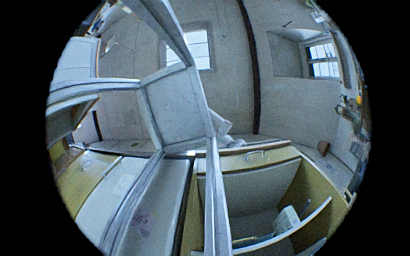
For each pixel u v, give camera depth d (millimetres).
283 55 1387
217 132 845
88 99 349
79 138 1689
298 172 429
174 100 463
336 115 723
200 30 1789
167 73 388
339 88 539
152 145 2005
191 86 444
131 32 1385
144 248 88
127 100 2008
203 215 482
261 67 1670
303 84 1153
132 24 1273
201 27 1660
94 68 351
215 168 273
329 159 771
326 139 962
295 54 1334
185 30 1709
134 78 1843
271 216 509
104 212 137
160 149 497
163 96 455
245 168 438
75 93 77
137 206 233
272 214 523
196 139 510
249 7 1098
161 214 226
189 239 165
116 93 1928
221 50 1725
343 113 454
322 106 954
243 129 2252
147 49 1644
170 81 434
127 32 1353
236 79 1919
